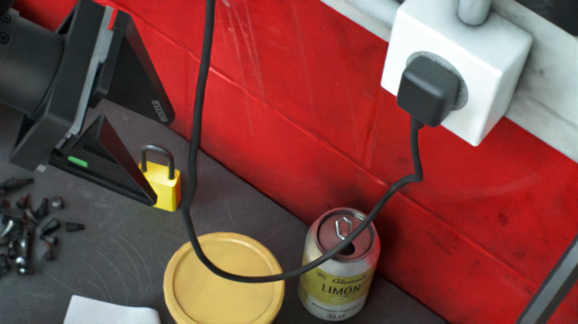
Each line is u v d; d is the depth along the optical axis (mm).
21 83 697
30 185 1113
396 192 975
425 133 890
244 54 985
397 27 752
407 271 1052
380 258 1069
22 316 1031
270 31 935
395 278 1076
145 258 1076
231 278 917
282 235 1101
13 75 693
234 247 999
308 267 948
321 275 979
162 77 1109
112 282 1059
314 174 1044
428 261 1016
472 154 869
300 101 977
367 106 917
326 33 887
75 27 717
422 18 738
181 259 987
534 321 272
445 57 740
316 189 1060
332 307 1019
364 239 977
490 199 892
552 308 269
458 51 728
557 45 730
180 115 1138
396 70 784
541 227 872
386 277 1086
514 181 856
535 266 912
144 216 1103
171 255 1080
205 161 1144
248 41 967
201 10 982
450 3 747
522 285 943
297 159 1046
